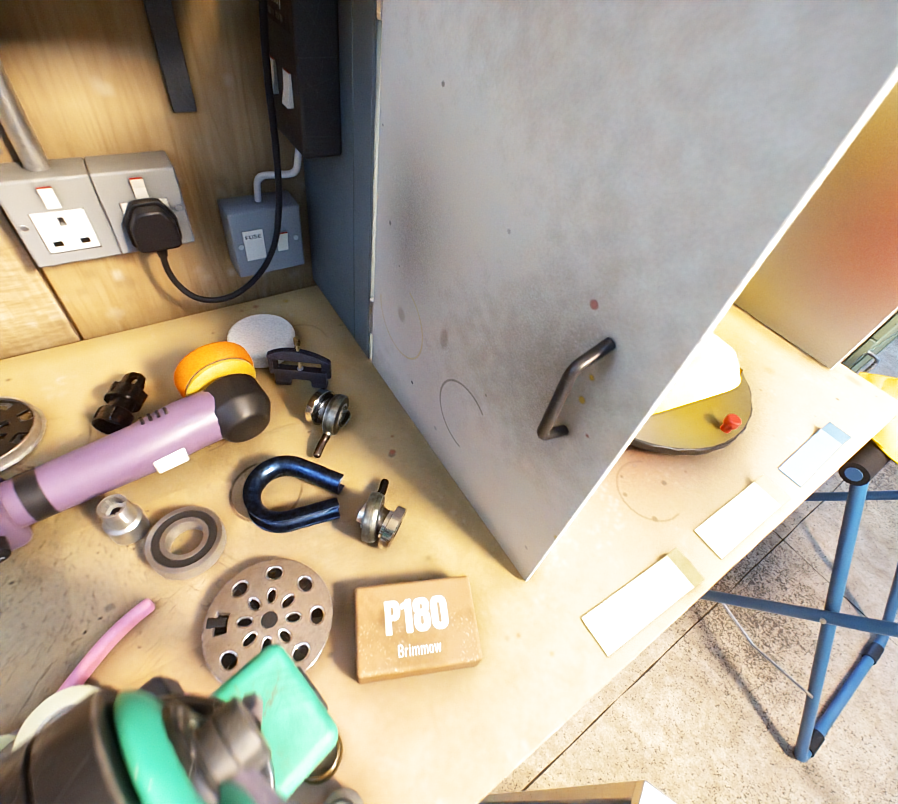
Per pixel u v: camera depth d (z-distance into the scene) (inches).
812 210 26.87
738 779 43.07
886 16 5.15
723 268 7.52
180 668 13.89
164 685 7.24
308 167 22.08
